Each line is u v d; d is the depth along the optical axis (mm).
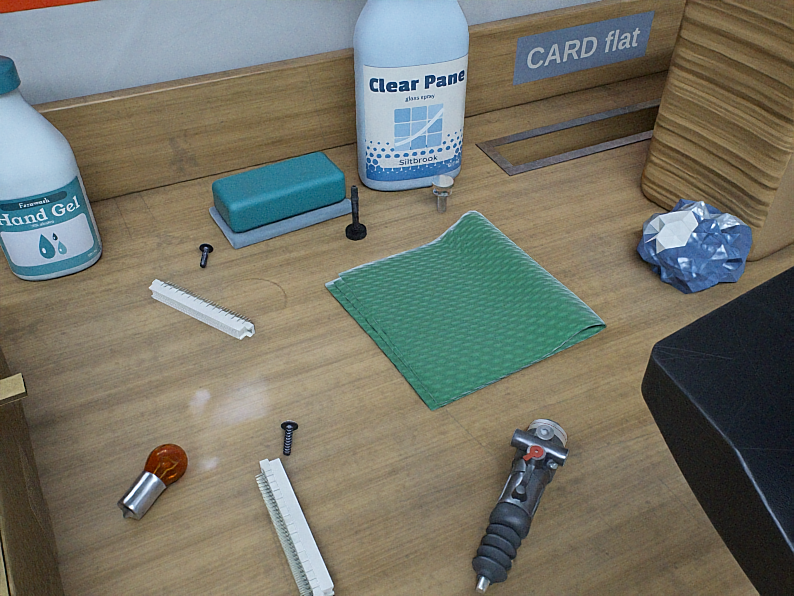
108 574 400
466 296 561
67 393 495
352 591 393
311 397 493
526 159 767
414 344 523
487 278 573
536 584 396
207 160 684
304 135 712
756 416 144
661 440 468
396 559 407
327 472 449
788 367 154
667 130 621
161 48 628
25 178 525
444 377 500
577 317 530
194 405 487
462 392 492
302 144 717
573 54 795
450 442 466
